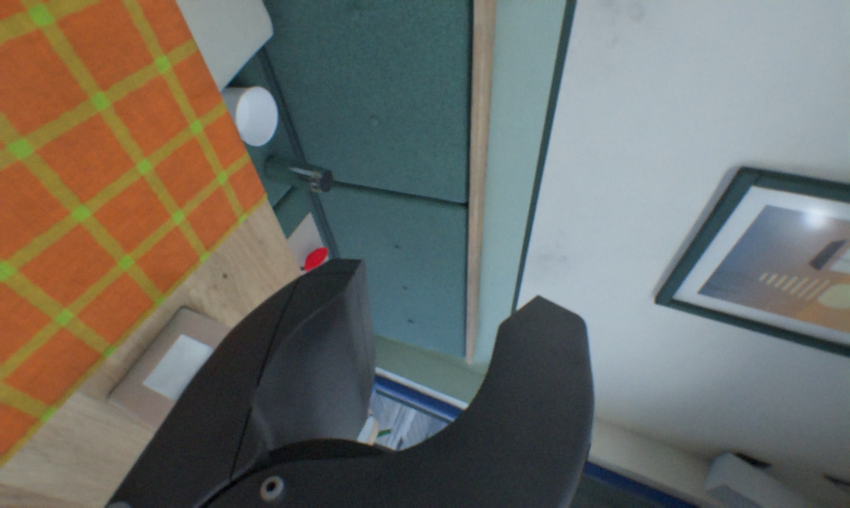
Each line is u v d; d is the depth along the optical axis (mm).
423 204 1060
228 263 577
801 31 571
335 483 74
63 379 408
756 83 636
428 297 1398
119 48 379
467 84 775
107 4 361
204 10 628
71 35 343
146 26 396
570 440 81
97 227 401
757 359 1072
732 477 1360
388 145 947
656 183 827
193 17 615
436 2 679
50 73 336
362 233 1245
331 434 141
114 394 457
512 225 1084
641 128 759
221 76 703
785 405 1159
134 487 75
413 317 1544
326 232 1336
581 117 791
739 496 1335
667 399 1385
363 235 1251
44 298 374
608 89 733
